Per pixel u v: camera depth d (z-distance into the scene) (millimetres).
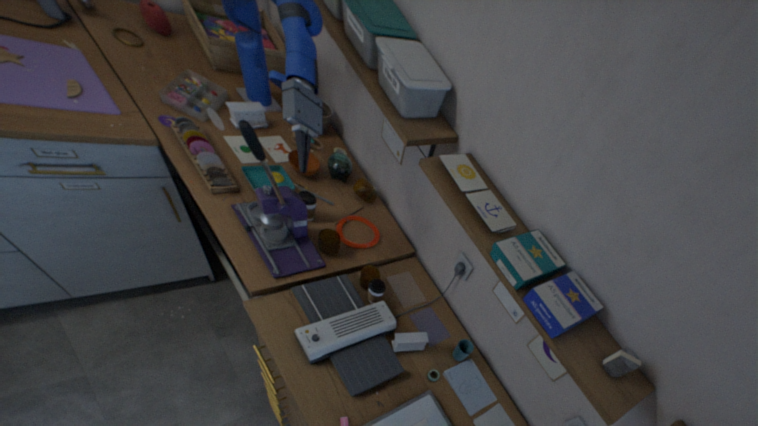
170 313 1960
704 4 652
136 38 1575
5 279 1600
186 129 1389
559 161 921
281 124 1655
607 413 843
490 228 975
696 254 763
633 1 719
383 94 1111
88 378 1730
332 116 1771
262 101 1628
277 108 1671
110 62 1479
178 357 1874
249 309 1230
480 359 1469
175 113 1476
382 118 1455
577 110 848
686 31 675
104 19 1560
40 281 1661
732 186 688
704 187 717
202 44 1660
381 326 1291
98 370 1754
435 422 1241
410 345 1324
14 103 1278
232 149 1492
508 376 1415
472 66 1034
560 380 1195
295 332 1194
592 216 902
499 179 1091
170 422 1740
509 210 1079
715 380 826
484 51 989
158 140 1401
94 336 1811
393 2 1164
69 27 1485
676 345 860
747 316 739
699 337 816
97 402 1699
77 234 1561
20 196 1388
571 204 935
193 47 1668
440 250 1467
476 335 1485
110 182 1456
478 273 1327
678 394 901
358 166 1714
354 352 1245
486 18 956
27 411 1627
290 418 1681
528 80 917
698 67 675
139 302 1939
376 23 1073
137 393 1755
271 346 1196
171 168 2088
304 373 1191
